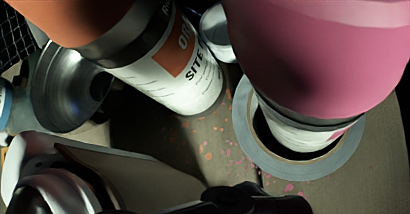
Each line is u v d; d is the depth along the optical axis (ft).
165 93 0.659
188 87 0.679
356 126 0.622
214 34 0.914
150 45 0.475
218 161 0.866
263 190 0.349
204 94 0.767
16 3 0.270
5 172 0.419
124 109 1.019
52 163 0.454
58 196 0.314
